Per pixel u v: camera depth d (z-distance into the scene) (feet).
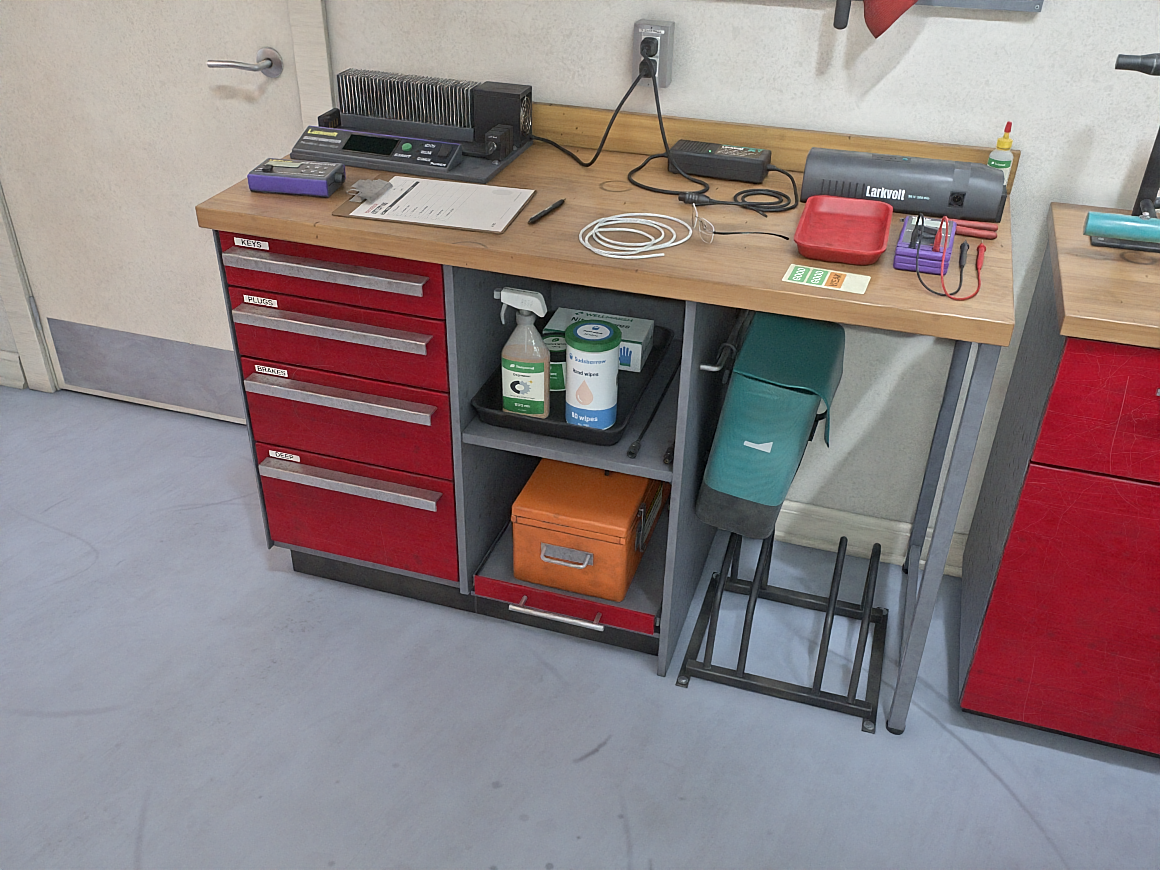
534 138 7.424
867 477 8.147
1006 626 6.381
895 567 8.336
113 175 8.897
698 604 7.933
